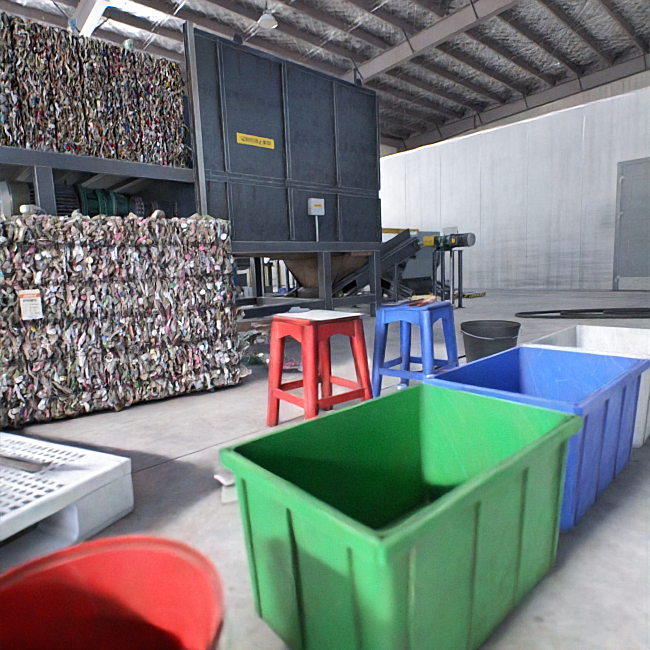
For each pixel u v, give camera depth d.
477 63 18.610
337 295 5.295
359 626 0.582
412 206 10.407
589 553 0.958
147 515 1.184
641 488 1.213
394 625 0.560
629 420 1.299
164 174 3.499
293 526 0.666
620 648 0.724
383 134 26.323
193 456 1.549
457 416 1.093
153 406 2.151
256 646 0.758
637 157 7.159
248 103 3.967
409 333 2.228
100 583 0.566
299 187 4.413
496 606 0.755
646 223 7.175
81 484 1.063
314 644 0.680
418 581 0.583
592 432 1.055
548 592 0.852
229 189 3.850
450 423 1.109
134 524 1.144
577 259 7.977
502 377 1.515
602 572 0.899
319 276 4.784
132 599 0.571
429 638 0.620
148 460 1.532
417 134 27.049
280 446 0.875
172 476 1.404
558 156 8.005
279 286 9.687
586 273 7.898
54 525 1.094
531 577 0.843
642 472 1.301
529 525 0.805
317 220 4.557
